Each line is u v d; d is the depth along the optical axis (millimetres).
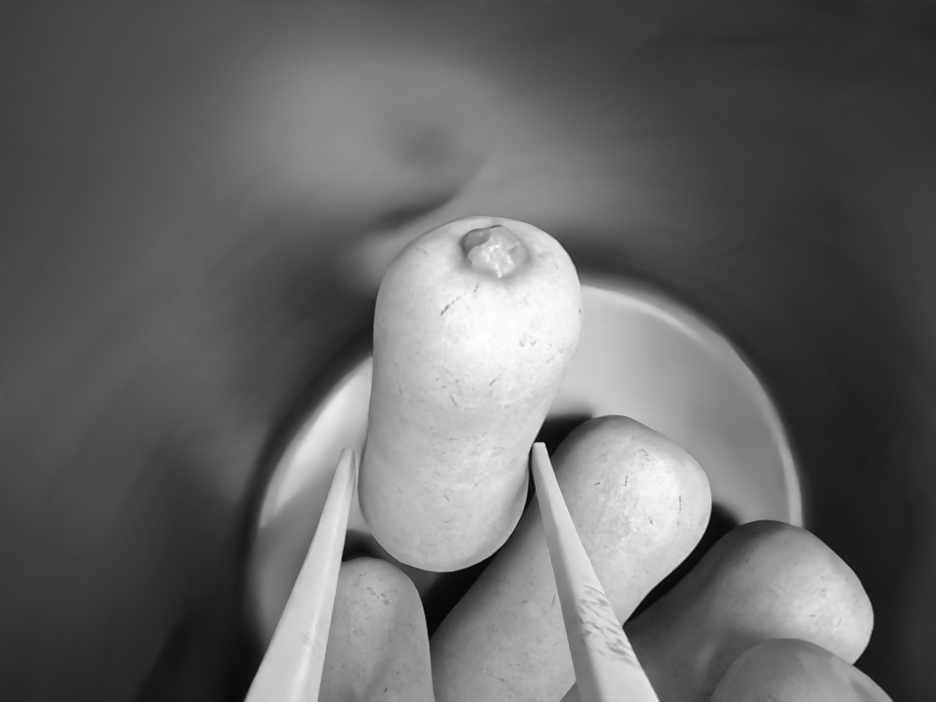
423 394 121
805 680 163
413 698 174
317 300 132
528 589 193
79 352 65
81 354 65
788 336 230
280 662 117
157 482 119
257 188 68
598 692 114
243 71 50
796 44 99
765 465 264
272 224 80
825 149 136
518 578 196
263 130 59
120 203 52
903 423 214
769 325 232
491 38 71
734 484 261
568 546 147
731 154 141
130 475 103
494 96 87
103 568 111
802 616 203
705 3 83
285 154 66
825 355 223
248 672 214
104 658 124
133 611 133
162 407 98
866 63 105
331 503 160
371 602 184
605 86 100
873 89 113
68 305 57
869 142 130
